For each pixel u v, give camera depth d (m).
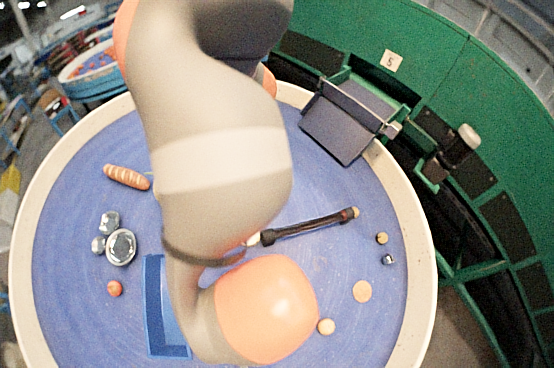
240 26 0.150
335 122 0.911
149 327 0.363
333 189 0.836
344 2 0.720
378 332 0.495
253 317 0.139
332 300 0.565
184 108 0.110
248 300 0.151
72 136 0.717
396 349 0.442
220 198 0.116
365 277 0.620
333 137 0.919
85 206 0.609
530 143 0.298
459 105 0.571
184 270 0.134
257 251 0.642
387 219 0.778
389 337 0.480
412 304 0.534
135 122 0.939
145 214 0.652
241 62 0.254
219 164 0.114
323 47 1.019
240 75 0.137
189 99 0.111
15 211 0.945
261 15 0.145
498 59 0.298
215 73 0.122
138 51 0.110
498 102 0.391
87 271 0.467
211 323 0.149
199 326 0.146
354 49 0.869
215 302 0.164
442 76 0.575
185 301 0.144
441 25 0.436
